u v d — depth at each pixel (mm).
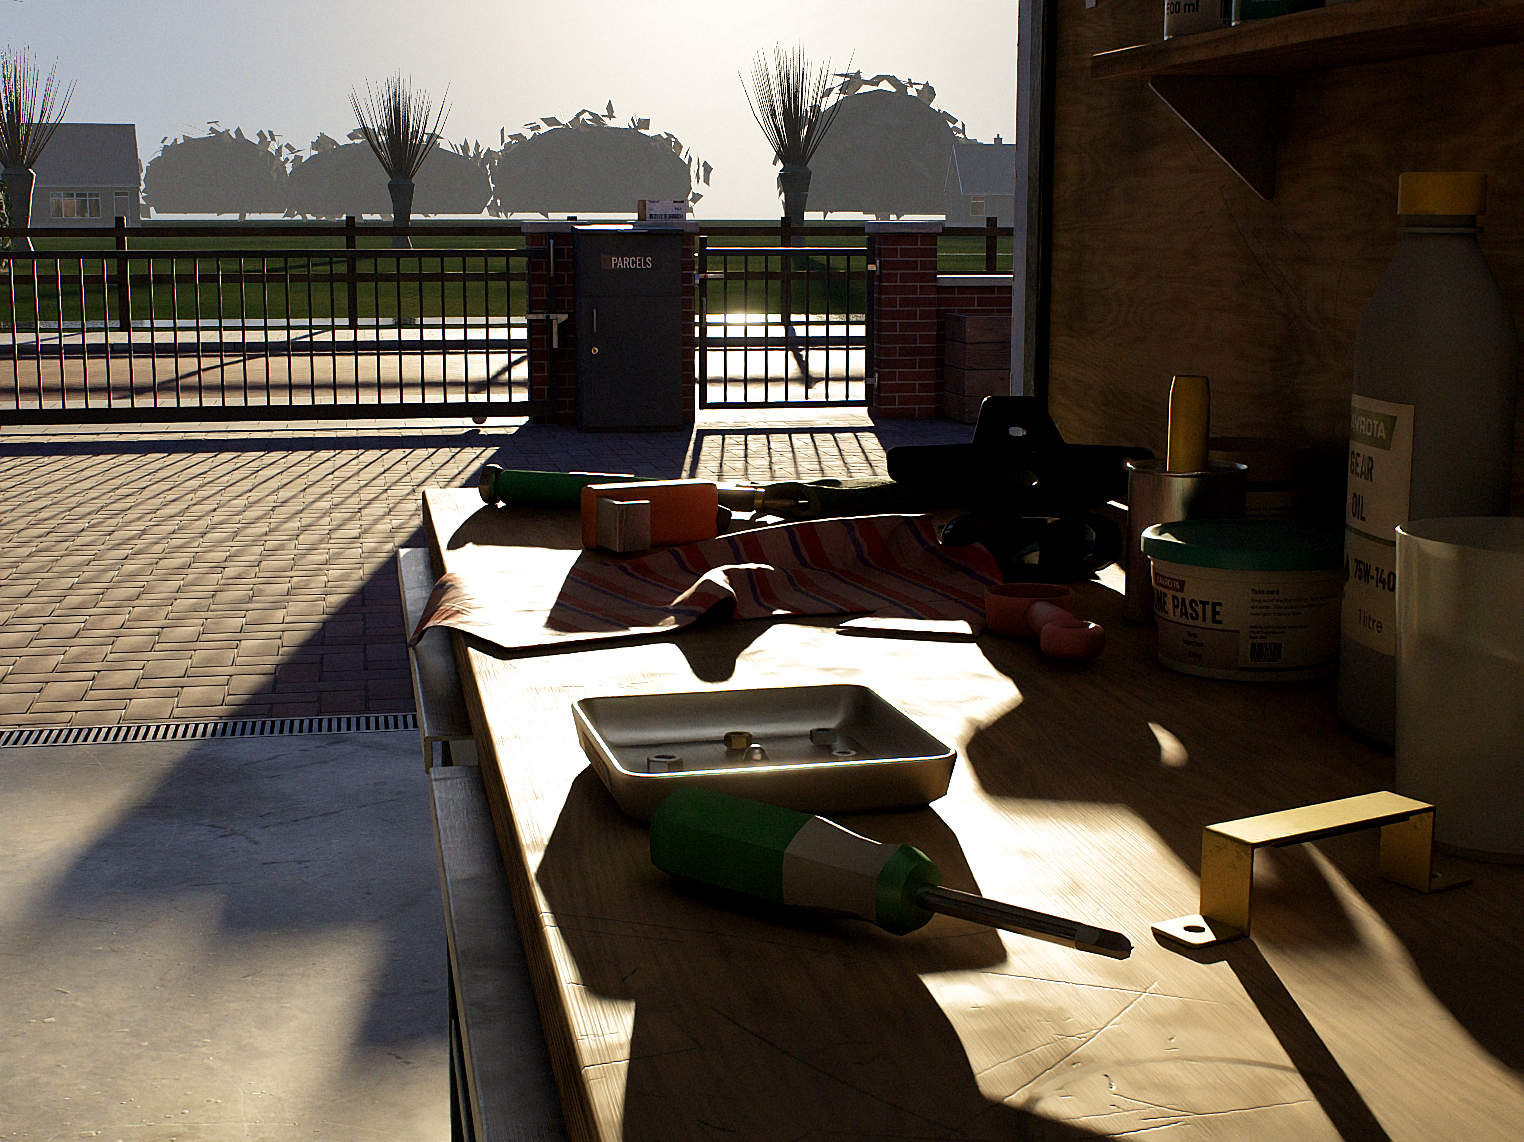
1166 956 631
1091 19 1615
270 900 3333
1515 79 1029
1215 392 1404
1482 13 876
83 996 2920
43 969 3023
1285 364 1297
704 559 1305
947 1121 516
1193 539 1022
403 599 1456
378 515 7576
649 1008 589
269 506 7804
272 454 9482
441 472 8838
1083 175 1643
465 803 930
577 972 617
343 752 4251
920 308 11122
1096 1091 533
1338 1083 538
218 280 10352
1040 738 893
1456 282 837
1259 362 1334
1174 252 1466
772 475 8759
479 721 947
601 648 1076
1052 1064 550
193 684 4858
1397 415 846
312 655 5179
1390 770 842
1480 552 841
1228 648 997
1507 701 962
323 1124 2513
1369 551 872
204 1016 2849
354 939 3156
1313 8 1136
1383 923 660
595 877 705
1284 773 838
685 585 1243
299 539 7017
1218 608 994
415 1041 2767
